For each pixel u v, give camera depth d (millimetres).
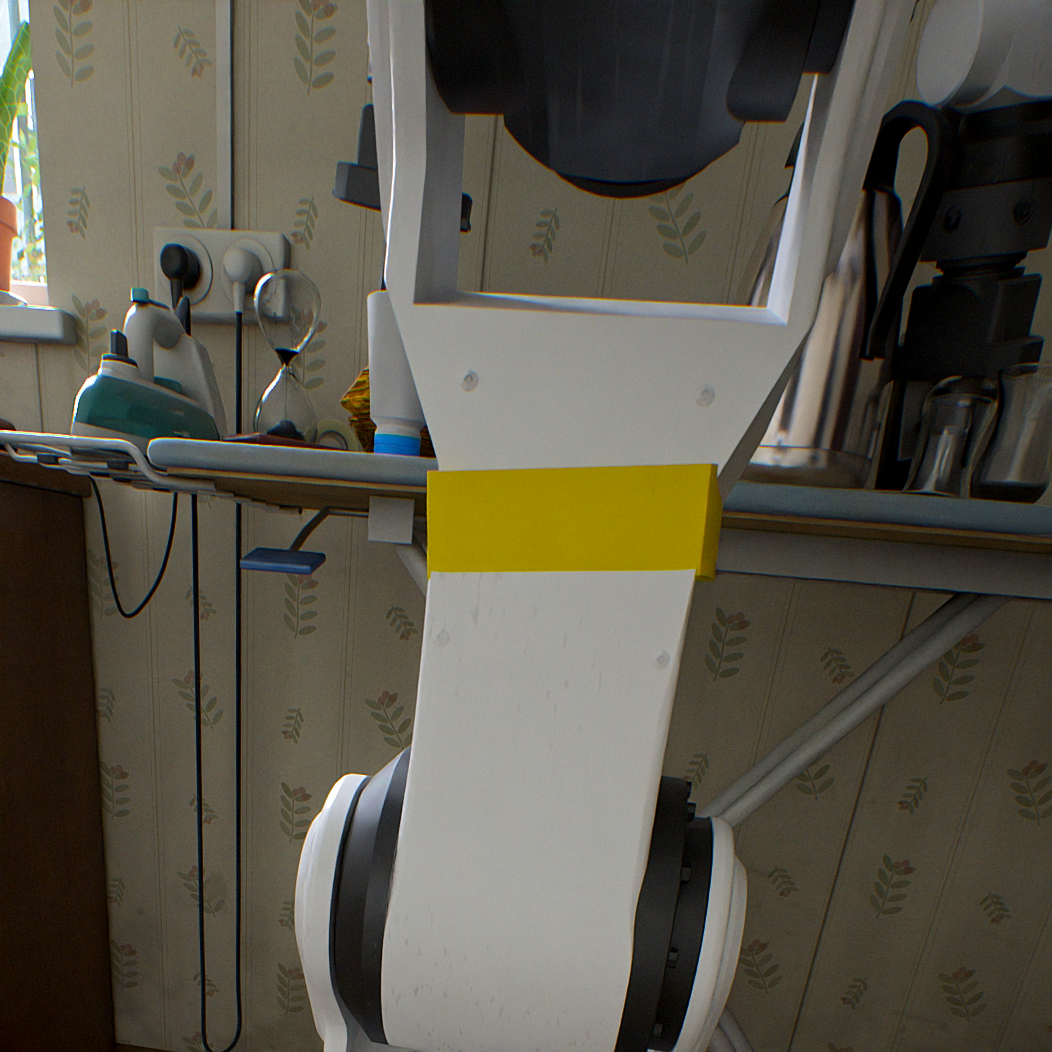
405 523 832
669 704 377
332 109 1009
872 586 922
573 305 379
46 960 1270
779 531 816
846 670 1142
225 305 1069
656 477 353
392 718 1253
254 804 1333
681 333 344
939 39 671
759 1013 1333
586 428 357
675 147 344
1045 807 1166
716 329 342
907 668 865
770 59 306
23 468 1044
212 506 1186
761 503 718
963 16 649
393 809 404
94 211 1081
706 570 366
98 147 1057
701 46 297
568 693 381
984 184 696
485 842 392
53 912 1270
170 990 1476
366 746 1274
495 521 367
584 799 387
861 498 706
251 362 1116
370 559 1180
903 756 1169
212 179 1051
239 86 1014
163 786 1344
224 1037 1494
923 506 701
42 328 1104
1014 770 1155
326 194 1039
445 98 340
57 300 1123
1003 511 697
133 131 1045
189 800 1346
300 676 1251
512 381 357
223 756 1312
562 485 359
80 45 1023
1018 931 1230
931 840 1203
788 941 1285
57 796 1237
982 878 1211
